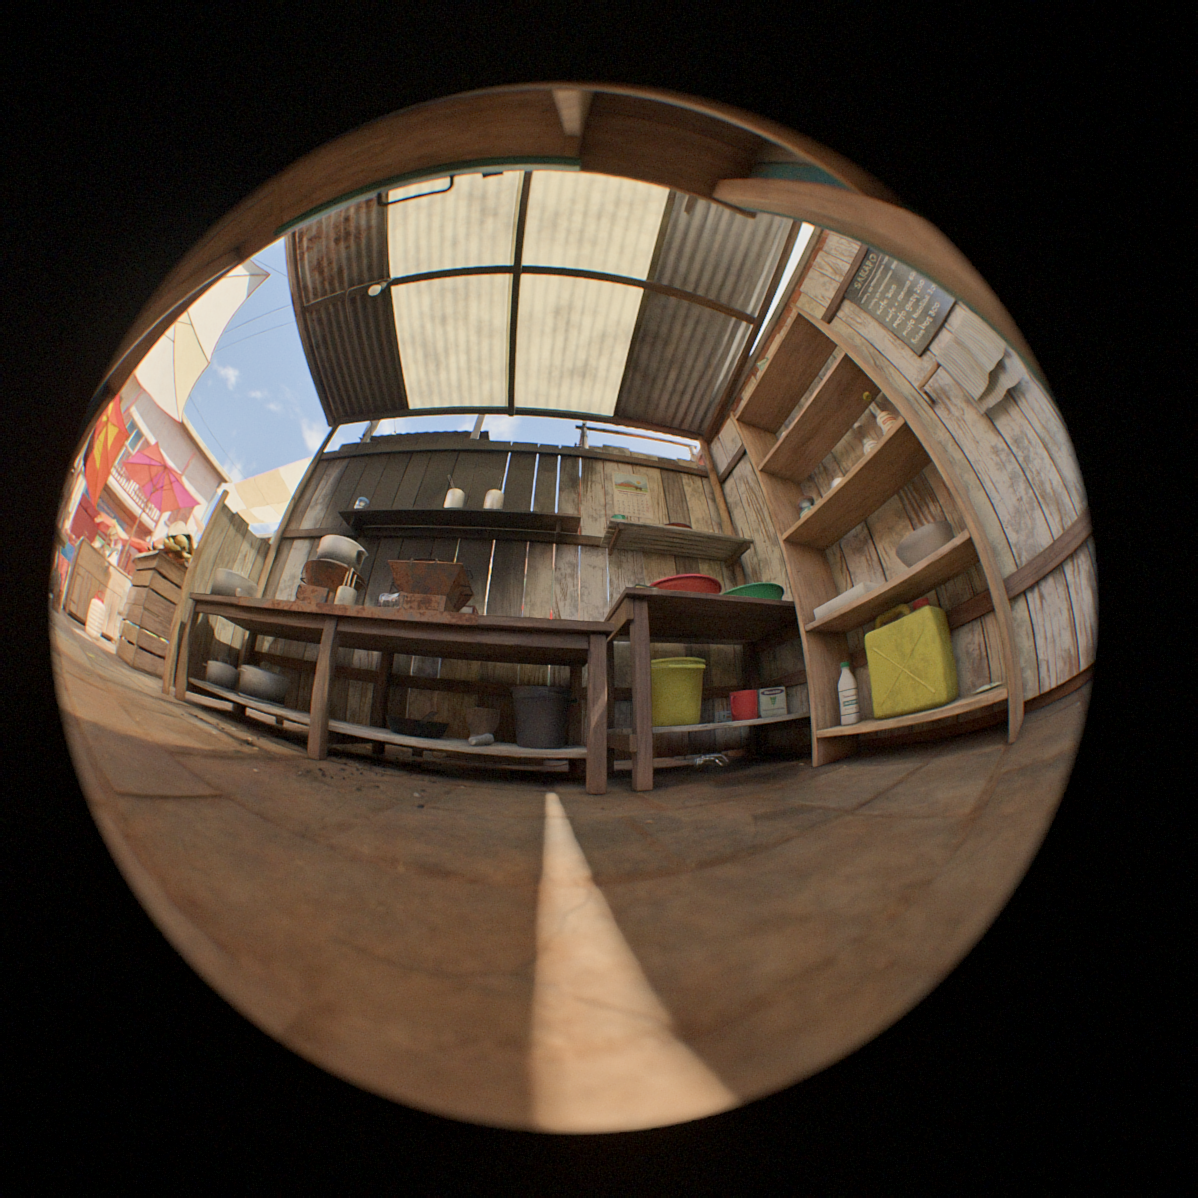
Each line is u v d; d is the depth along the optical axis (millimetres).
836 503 821
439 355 1626
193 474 4371
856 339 664
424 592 1127
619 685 1509
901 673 556
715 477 2022
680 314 1382
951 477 353
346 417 1877
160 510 1964
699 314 1359
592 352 1687
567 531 1724
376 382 1697
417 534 1628
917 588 572
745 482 1734
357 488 1724
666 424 2160
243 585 965
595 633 977
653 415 2098
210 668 795
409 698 1357
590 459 2000
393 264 942
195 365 679
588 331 1541
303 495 1663
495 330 1516
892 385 563
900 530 718
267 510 3105
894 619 757
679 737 1449
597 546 1748
